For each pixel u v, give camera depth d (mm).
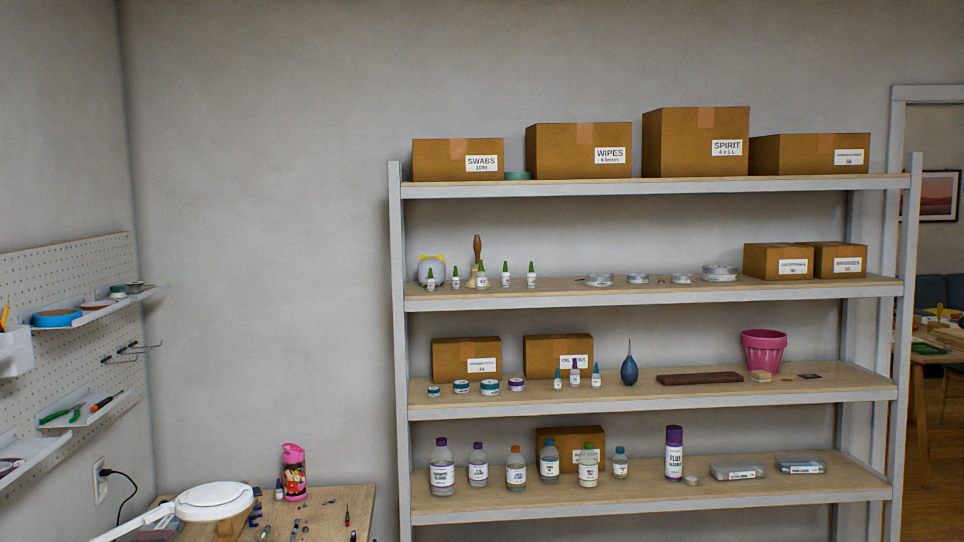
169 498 2298
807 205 2401
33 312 1589
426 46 2230
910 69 2371
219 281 2269
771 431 2495
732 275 2173
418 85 2243
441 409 2057
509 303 2034
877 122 2384
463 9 2225
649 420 2452
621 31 2275
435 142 2007
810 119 2364
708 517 2517
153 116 2189
